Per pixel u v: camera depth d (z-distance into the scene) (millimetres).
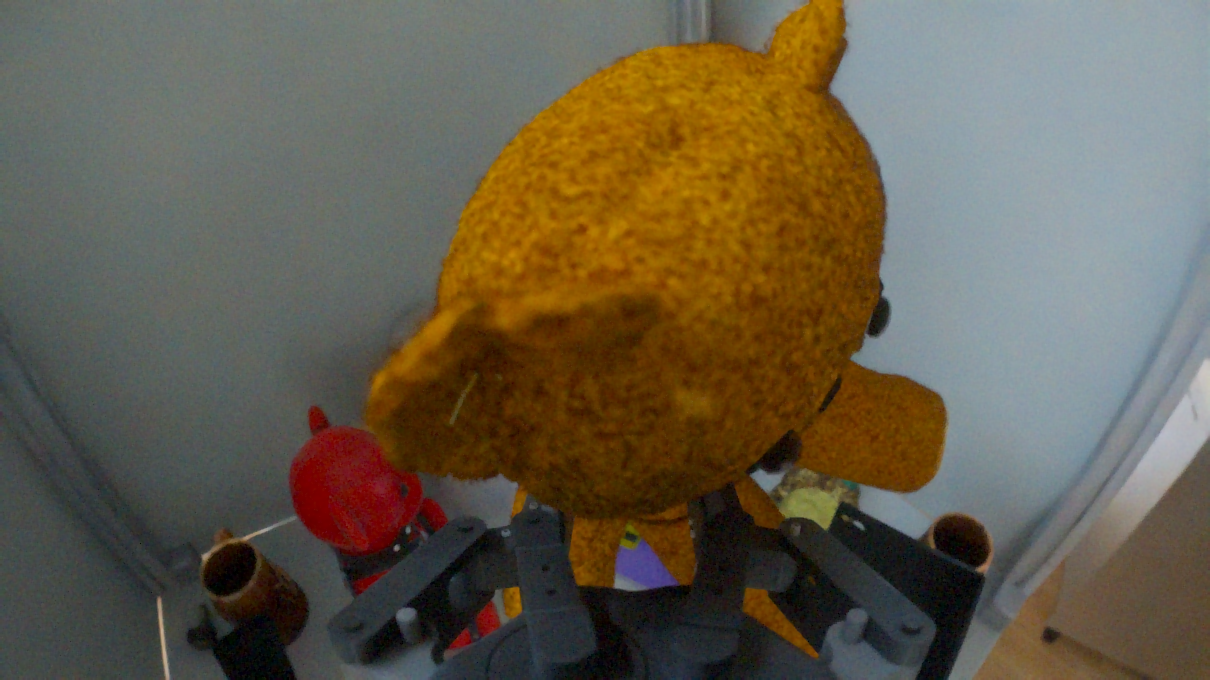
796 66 116
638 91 111
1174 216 247
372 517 371
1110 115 268
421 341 71
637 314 78
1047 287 371
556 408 110
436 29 458
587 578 211
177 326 431
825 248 104
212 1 323
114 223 352
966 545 462
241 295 464
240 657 350
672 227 100
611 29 563
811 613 121
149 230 378
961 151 403
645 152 105
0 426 292
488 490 594
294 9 371
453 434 106
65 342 356
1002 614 411
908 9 383
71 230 326
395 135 489
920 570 353
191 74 343
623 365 101
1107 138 278
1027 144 343
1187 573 616
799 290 104
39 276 318
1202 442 587
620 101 110
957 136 400
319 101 428
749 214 99
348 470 372
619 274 100
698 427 108
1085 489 344
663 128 106
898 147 459
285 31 377
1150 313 286
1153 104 234
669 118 107
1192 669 620
